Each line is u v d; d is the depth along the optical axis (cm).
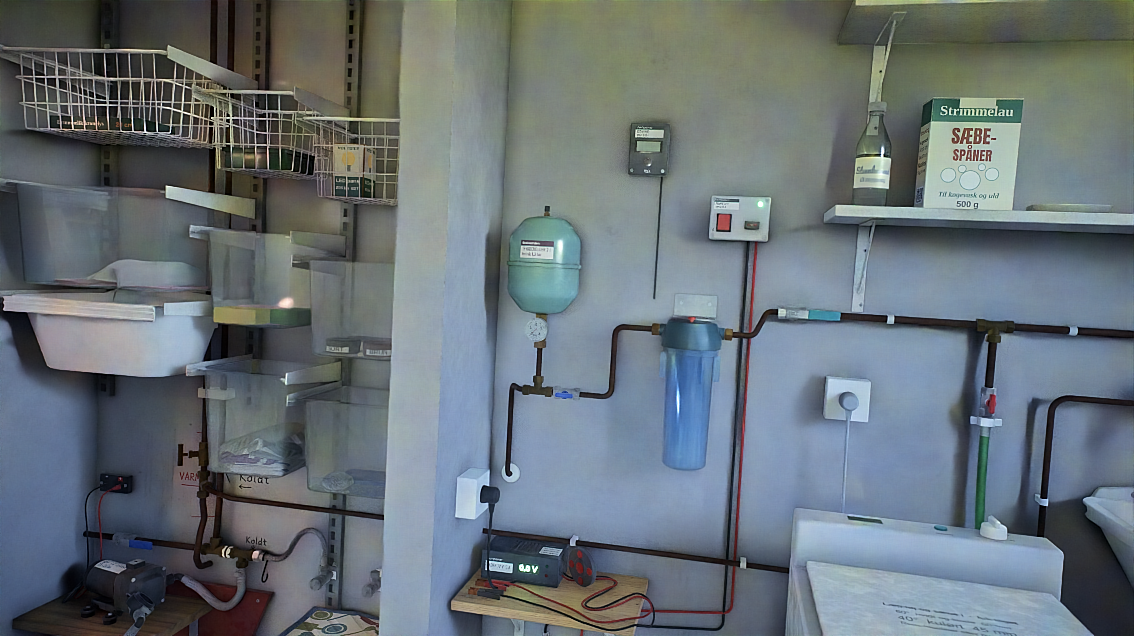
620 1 170.6
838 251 164.0
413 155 146.1
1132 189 152.8
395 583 151.3
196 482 198.2
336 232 187.0
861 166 149.7
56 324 170.4
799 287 166.0
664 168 167.9
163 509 200.5
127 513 202.7
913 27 149.0
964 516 161.8
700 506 172.7
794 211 165.4
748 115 166.3
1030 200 156.3
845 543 144.6
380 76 182.7
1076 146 154.3
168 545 196.6
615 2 170.8
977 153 144.1
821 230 164.5
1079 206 139.2
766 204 162.2
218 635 197.0
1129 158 152.6
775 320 167.4
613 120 172.2
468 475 162.2
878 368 163.6
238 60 189.8
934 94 158.8
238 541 196.6
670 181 170.3
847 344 164.6
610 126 172.4
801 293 166.0
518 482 181.0
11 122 174.9
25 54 173.4
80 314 165.7
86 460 200.6
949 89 158.2
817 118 163.6
